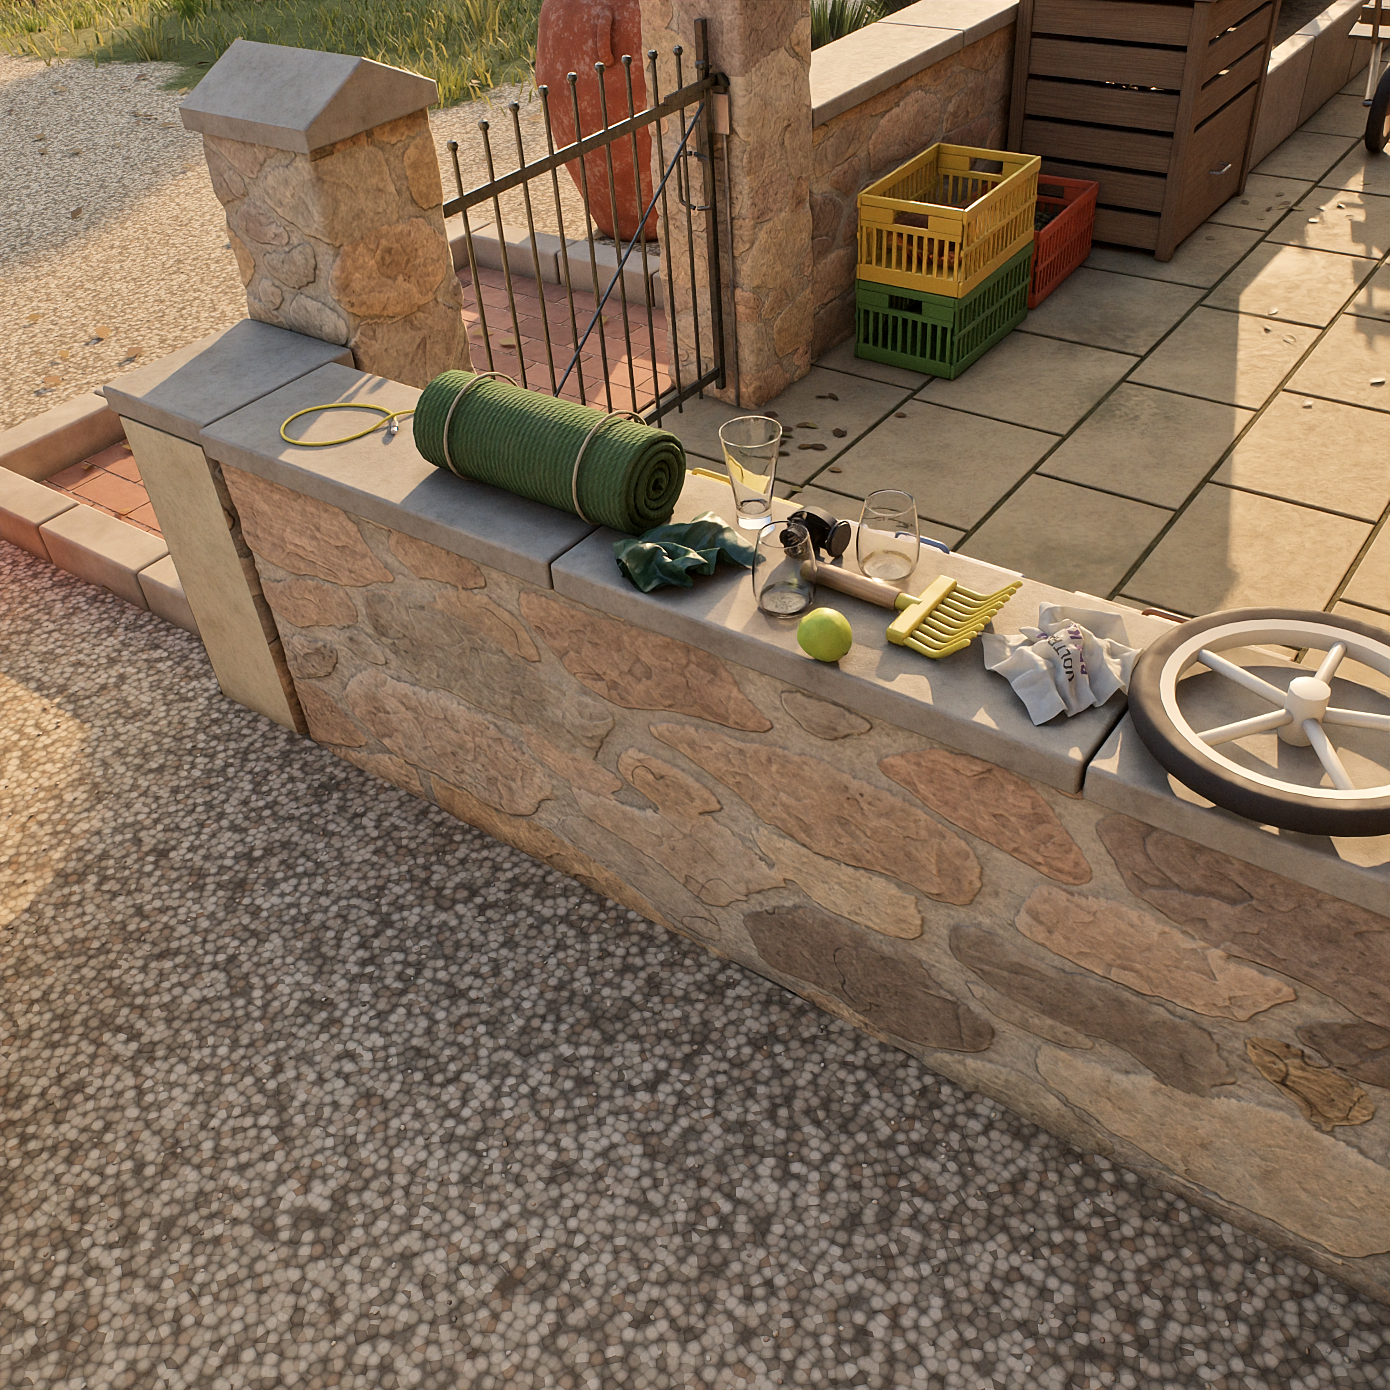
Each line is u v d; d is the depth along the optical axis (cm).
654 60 315.4
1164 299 427.9
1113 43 490.9
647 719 206.6
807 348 398.6
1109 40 489.4
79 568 337.3
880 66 386.7
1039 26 433.0
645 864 229.8
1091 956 174.6
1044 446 360.6
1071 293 436.2
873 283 391.3
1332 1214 174.0
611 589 189.8
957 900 184.6
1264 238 461.9
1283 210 478.9
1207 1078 173.5
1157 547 320.0
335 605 244.5
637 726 209.4
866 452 364.4
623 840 229.5
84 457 390.4
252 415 239.0
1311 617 164.9
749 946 225.1
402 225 258.2
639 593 187.7
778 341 384.4
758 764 194.4
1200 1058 172.4
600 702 211.2
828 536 188.0
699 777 206.4
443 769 254.2
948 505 340.6
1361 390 373.1
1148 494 338.4
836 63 392.3
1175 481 342.4
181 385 250.7
